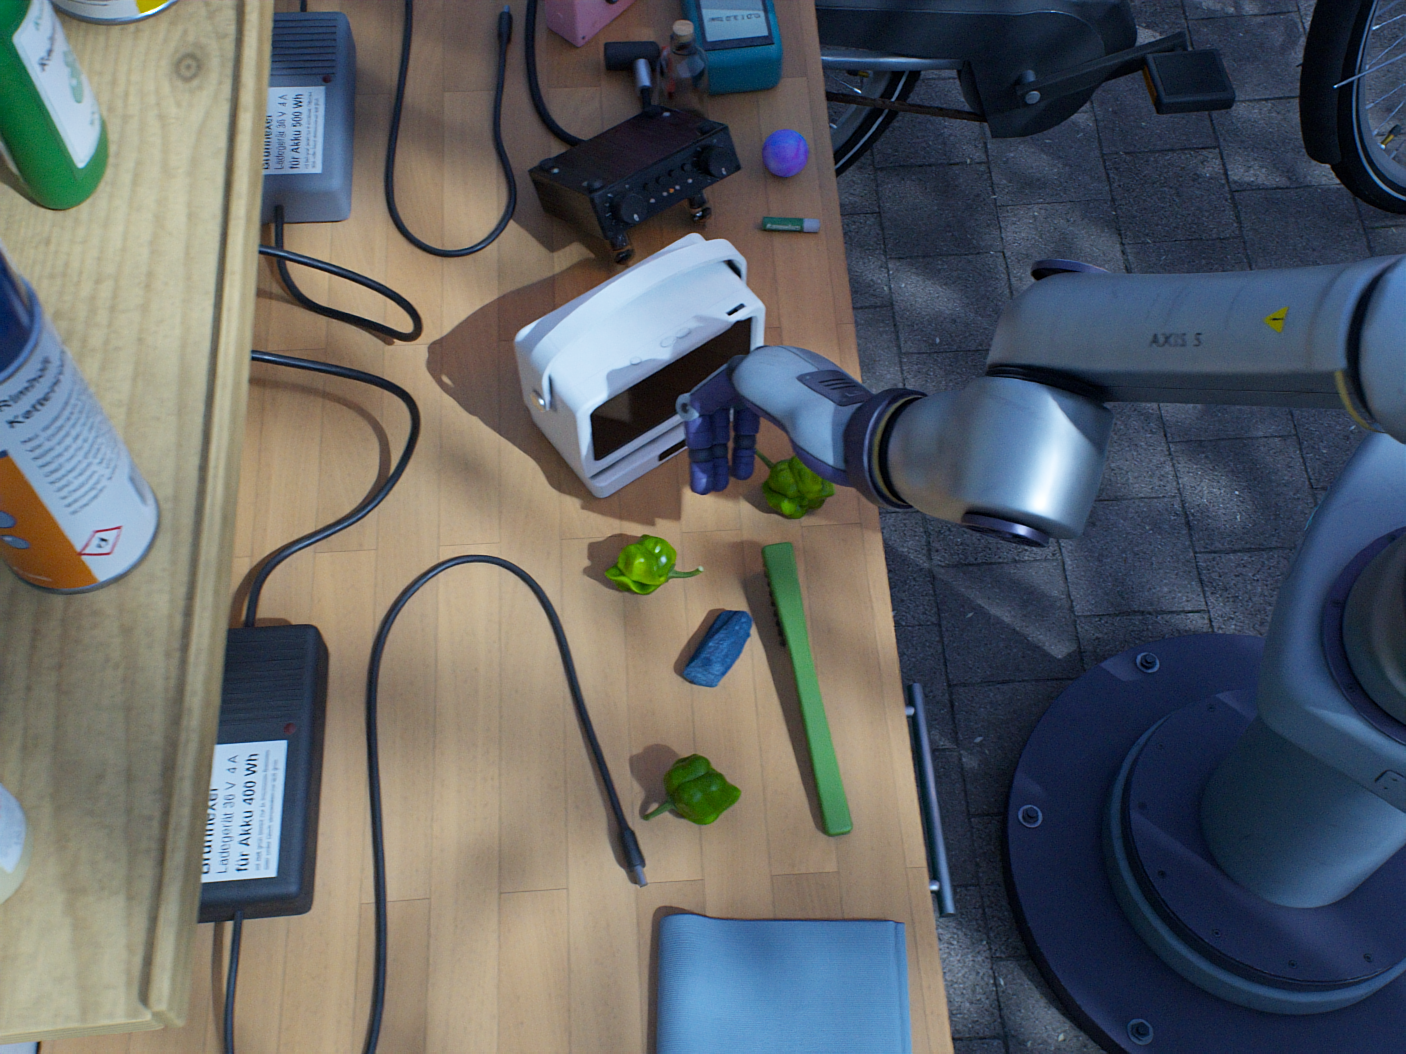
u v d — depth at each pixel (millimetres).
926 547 2123
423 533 1169
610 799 1064
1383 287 669
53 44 802
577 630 1133
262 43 917
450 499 1183
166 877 679
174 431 796
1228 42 2545
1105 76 2083
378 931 1028
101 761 715
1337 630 1145
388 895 1044
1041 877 1866
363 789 1077
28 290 643
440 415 1218
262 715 1051
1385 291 667
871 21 2038
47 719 725
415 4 1417
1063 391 813
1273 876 1709
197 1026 1007
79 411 677
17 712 726
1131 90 2501
